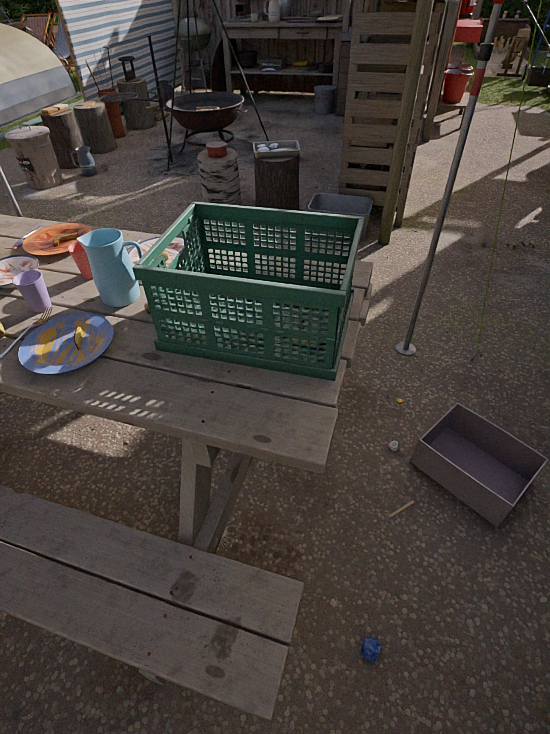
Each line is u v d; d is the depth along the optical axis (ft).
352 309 3.558
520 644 3.827
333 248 3.377
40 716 3.566
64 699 3.647
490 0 25.753
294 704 3.577
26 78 17.902
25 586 2.979
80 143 12.969
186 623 2.783
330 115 16.379
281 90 19.053
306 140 14.280
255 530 4.683
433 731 3.418
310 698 3.603
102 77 14.717
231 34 16.529
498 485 4.948
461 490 4.755
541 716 3.457
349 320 3.457
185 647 2.685
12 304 3.777
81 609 2.862
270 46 18.017
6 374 3.132
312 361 2.927
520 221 9.661
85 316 3.510
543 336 6.820
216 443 2.711
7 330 3.510
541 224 9.530
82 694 3.670
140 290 3.866
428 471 5.048
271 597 2.881
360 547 4.511
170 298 2.867
